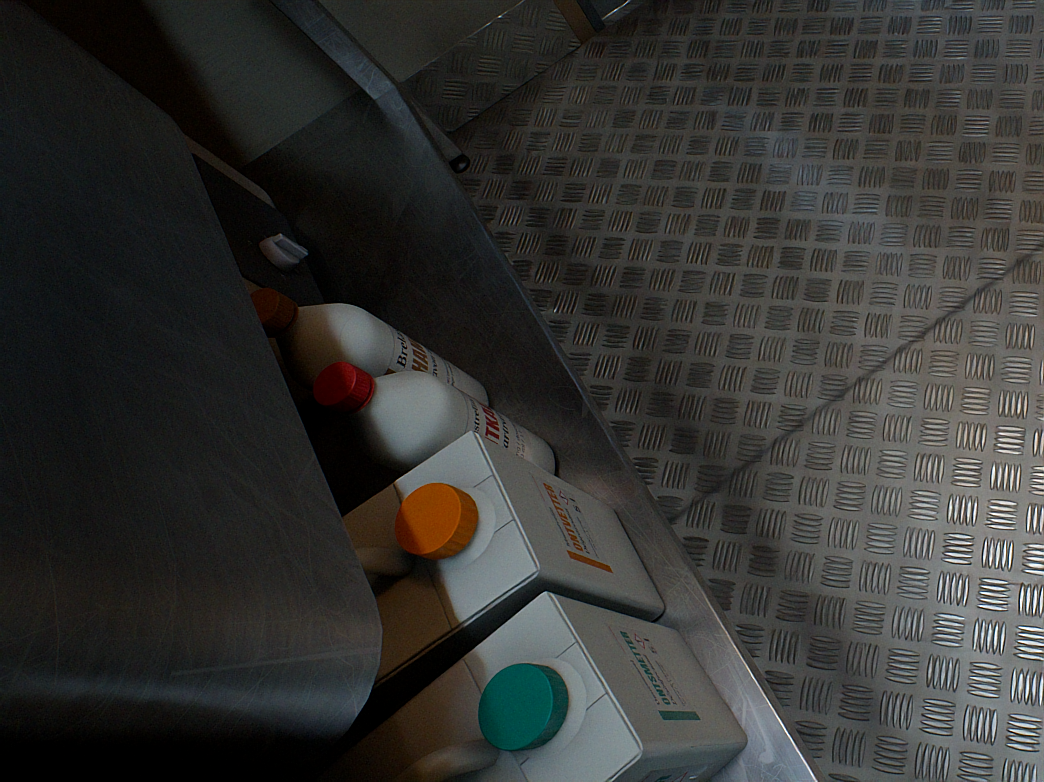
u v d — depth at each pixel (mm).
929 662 910
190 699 277
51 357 290
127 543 268
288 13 995
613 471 862
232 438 356
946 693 895
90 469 273
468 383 886
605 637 606
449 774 503
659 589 807
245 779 326
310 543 358
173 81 1053
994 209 1105
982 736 874
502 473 630
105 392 303
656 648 691
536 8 1261
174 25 1010
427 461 629
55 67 424
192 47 1038
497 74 1302
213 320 404
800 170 1184
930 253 1097
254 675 301
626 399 1097
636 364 1114
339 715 346
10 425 256
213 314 408
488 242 1004
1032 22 1209
